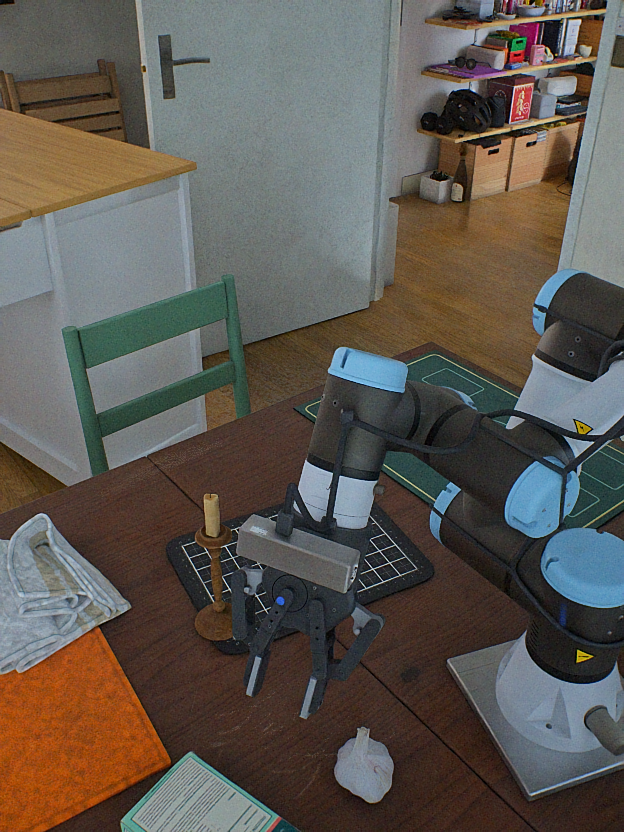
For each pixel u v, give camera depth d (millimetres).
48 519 1023
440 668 914
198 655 927
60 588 951
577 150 4698
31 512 1135
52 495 1167
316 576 595
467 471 647
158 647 936
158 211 2010
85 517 1127
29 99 3060
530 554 784
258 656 690
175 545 1076
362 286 3313
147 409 1545
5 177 1890
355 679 901
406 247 3982
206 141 2628
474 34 4471
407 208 4469
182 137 2574
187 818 717
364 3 2725
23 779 792
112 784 788
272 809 773
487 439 645
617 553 758
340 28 2717
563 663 777
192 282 2161
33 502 1154
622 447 1281
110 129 3255
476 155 4445
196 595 1001
